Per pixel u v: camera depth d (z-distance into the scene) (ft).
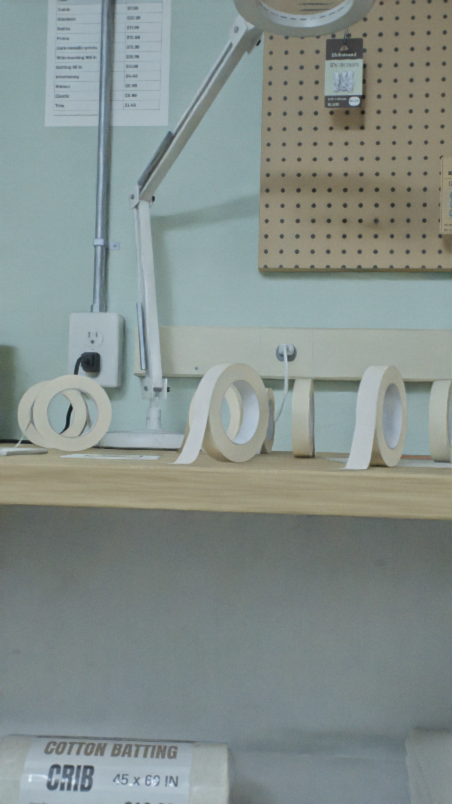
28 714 4.015
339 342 3.925
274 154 4.031
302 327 3.960
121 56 4.234
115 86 4.229
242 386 2.308
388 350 3.900
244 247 4.122
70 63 4.259
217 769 2.945
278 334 3.956
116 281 4.179
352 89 3.852
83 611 4.015
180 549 3.983
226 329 3.983
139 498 1.922
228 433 2.866
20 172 4.259
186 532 3.984
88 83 4.244
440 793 2.902
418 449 3.985
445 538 3.861
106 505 1.931
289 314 4.082
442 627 3.842
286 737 3.887
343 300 4.058
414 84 3.980
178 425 4.108
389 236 3.954
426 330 3.890
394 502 1.863
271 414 3.531
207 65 4.189
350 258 3.967
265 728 3.899
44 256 4.224
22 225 4.244
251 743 3.902
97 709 3.983
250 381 2.288
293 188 4.013
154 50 4.218
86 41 4.256
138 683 3.970
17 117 4.276
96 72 4.243
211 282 4.130
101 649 3.996
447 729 3.817
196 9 4.210
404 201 3.956
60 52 4.267
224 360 3.976
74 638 4.012
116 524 4.021
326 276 4.073
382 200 3.967
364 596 3.884
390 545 3.885
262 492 1.894
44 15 4.289
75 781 2.920
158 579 3.986
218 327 3.993
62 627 4.021
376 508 1.866
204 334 3.992
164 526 3.997
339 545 3.908
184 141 3.650
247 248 4.120
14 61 4.293
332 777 3.625
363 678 3.866
